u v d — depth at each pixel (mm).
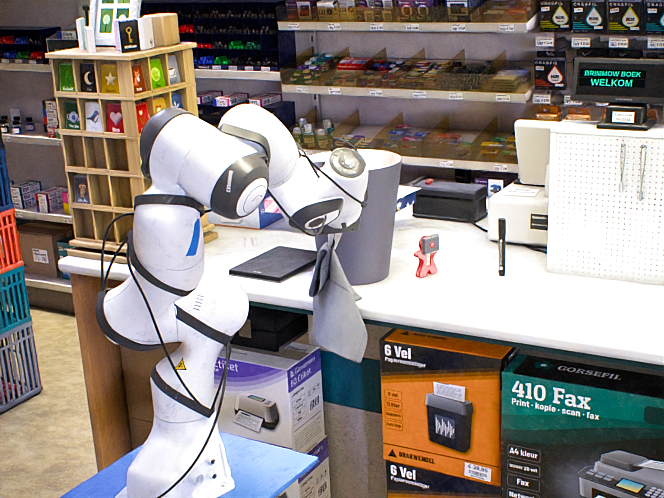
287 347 2684
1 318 4089
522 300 2231
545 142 2538
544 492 2207
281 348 2665
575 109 3770
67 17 5060
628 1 3541
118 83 2451
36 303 5338
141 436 2928
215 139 1544
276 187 1739
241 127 1600
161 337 1663
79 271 2633
